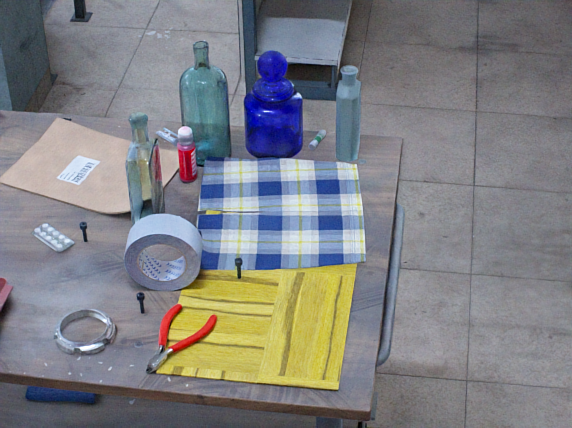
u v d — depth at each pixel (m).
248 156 2.208
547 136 3.726
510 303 3.125
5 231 2.048
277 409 1.737
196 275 1.897
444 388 2.891
